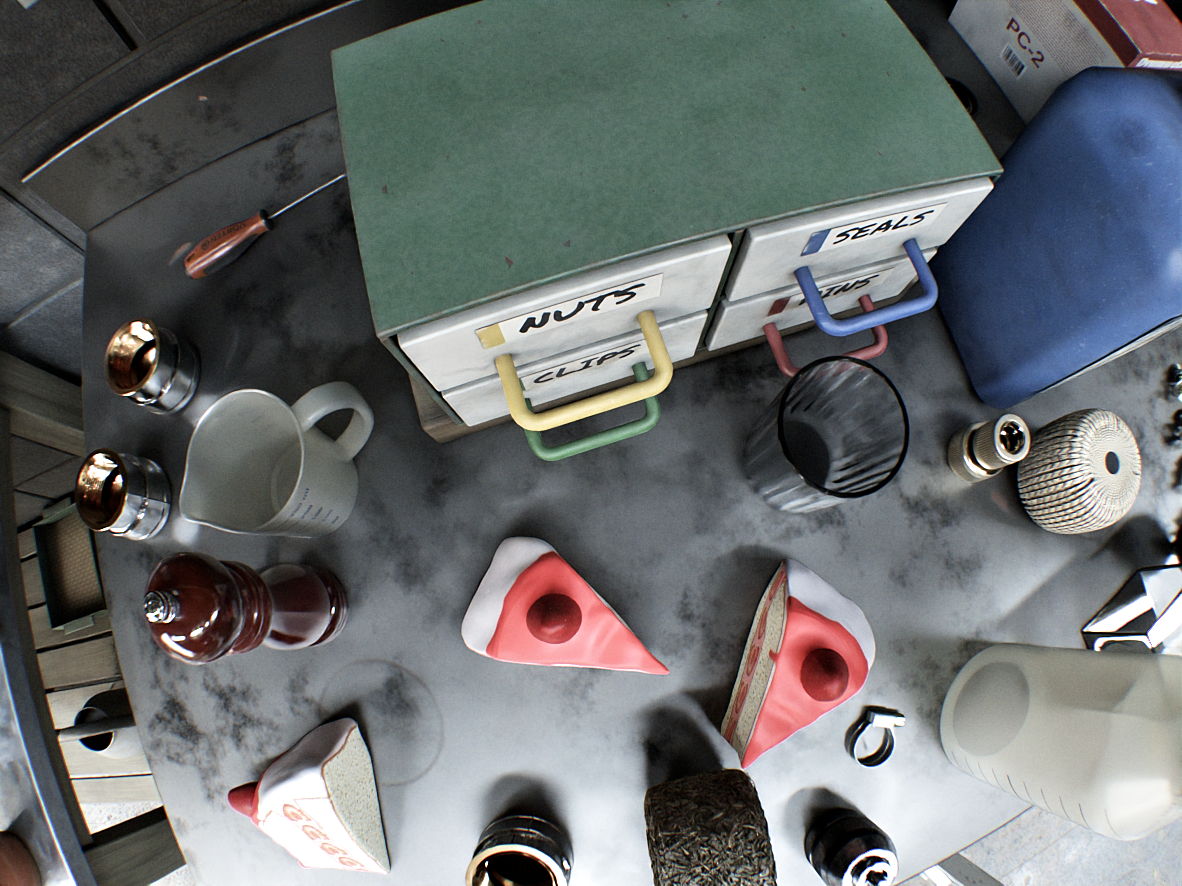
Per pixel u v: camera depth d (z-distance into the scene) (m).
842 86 0.243
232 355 0.414
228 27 0.356
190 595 0.231
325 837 0.302
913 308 0.267
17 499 0.940
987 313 0.345
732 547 0.376
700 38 0.250
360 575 0.379
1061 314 0.277
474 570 0.378
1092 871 0.997
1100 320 0.249
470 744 0.355
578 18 0.255
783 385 0.396
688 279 0.251
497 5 0.259
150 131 0.388
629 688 0.360
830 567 0.371
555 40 0.252
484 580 0.359
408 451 0.395
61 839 0.364
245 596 0.266
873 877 0.274
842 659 0.282
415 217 0.234
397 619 0.373
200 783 0.348
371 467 0.393
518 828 0.317
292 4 0.364
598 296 0.241
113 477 0.376
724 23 0.252
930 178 0.232
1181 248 0.184
